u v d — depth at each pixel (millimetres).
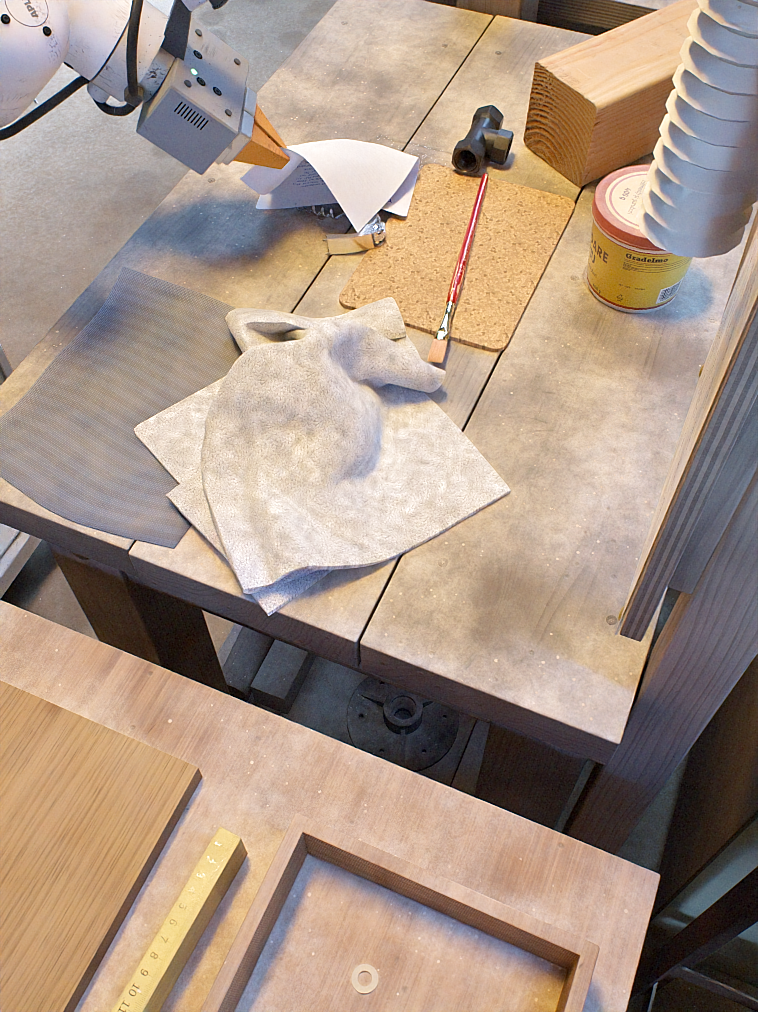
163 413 761
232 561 661
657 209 379
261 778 648
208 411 703
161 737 665
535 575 679
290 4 2757
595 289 831
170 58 751
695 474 388
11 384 787
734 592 501
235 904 602
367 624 665
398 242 875
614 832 829
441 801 638
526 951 576
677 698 609
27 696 664
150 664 697
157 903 603
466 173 926
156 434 749
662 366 791
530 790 839
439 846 621
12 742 645
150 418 758
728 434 364
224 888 599
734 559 480
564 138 907
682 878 1122
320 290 847
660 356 798
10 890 591
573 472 730
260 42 2644
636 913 597
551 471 731
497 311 823
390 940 581
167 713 675
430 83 1028
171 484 726
